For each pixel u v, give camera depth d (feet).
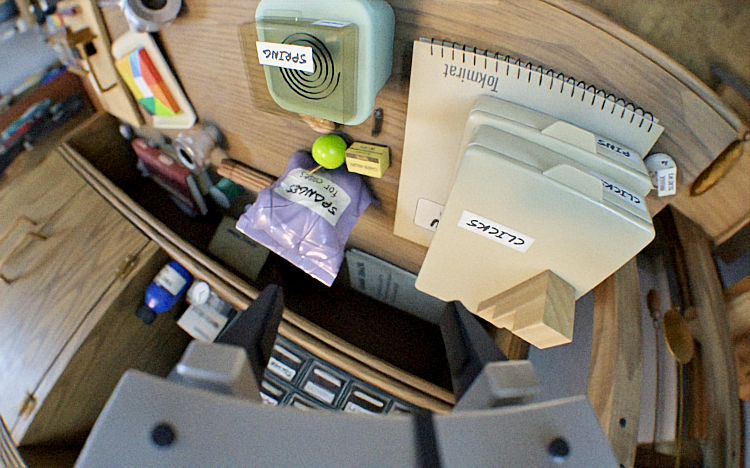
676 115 0.403
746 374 0.649
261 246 2.026
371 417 0.182
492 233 0.592
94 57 1.212
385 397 1.041
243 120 1.154
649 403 1.716
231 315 1.290
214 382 0.202
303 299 1.973
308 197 0.925
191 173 1.485
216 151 1.467
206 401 0.170
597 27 0.396
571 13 0.405
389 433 0.172
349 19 0.445
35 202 1.148
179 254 1.133
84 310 0.895
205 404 0.167
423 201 0.968
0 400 0.528
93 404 0.917
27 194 1.168
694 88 0.341
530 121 0.522
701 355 0.982
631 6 1.312
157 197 2.317
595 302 0.799
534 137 0.502
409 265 1.407
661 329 2.193
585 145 0.459
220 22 0.790
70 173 1.318
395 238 1.291
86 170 1.350
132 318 1.099
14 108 1.265
